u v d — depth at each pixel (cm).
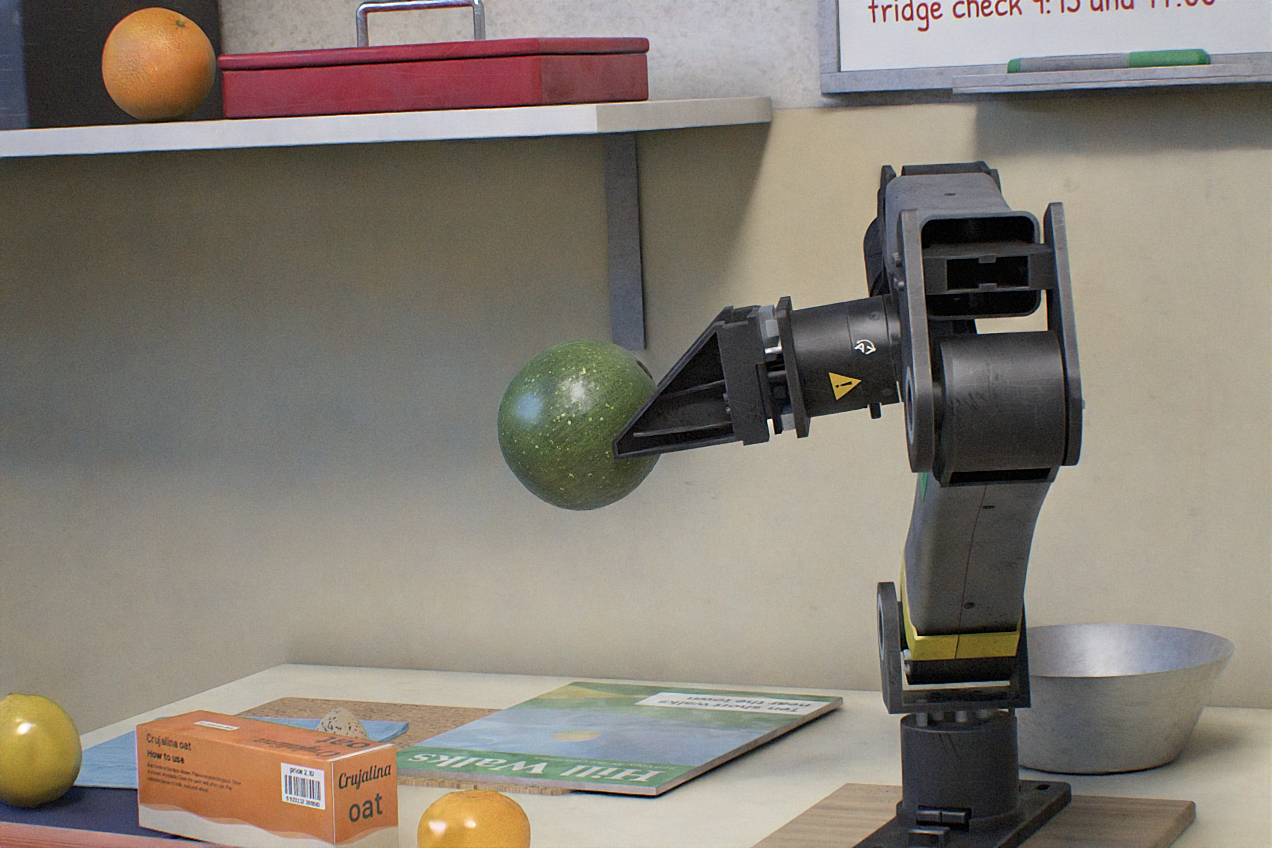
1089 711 180.1
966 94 204.7
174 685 237.9
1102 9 198.7
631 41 203.2
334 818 167.9
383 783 170.8
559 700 209.3
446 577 226.2
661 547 218.3
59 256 237.9
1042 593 206.3
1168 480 201.6
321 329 228.4
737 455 214.9
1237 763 184.6
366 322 226.6
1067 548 205.2
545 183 218.9
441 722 206.2
